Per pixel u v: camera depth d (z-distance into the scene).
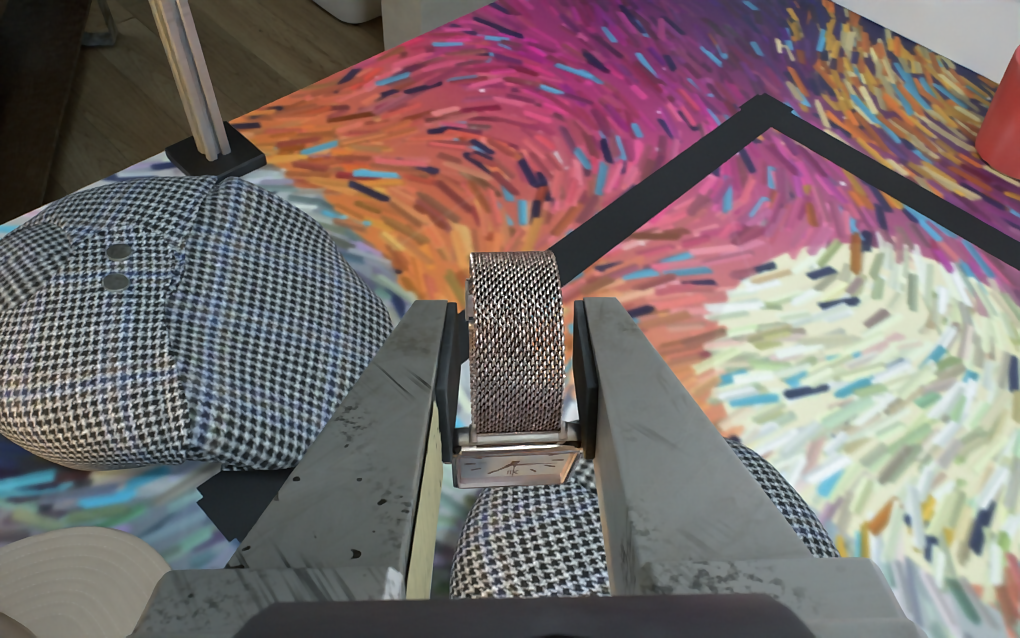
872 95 0.783
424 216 0.624
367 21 2.143
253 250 0.488
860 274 0.625
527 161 0.676
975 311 0.610
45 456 0.426
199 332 0.437
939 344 0.586
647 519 0.098
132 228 0.450
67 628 0.407
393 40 1.510
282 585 0.083
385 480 0.106
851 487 0.504
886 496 0.502
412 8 1.408
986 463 0.524
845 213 0.669
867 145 0.731
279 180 0.636
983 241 0.661
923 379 0.564
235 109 1.865
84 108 1.821
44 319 0.408
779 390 0.547
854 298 0.608
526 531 0.364
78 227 0.451
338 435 0.116
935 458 0.523
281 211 0.521
